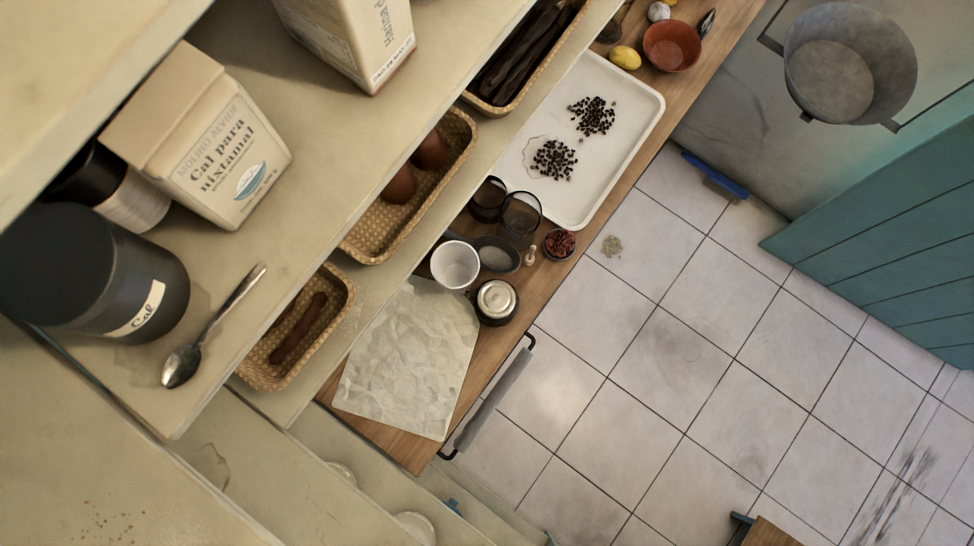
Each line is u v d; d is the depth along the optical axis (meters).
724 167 2.193
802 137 1.801
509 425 2.055
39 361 0.520
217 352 0.533
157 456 0.506
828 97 1.263
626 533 1.992
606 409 2.068
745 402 2.075
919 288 1.799
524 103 0.927
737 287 2.152
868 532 1.993
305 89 0.582
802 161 1.891
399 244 0.822
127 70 0.246
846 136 1.677
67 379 0.518
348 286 0.820
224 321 0.538
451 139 0.910
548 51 0.938
